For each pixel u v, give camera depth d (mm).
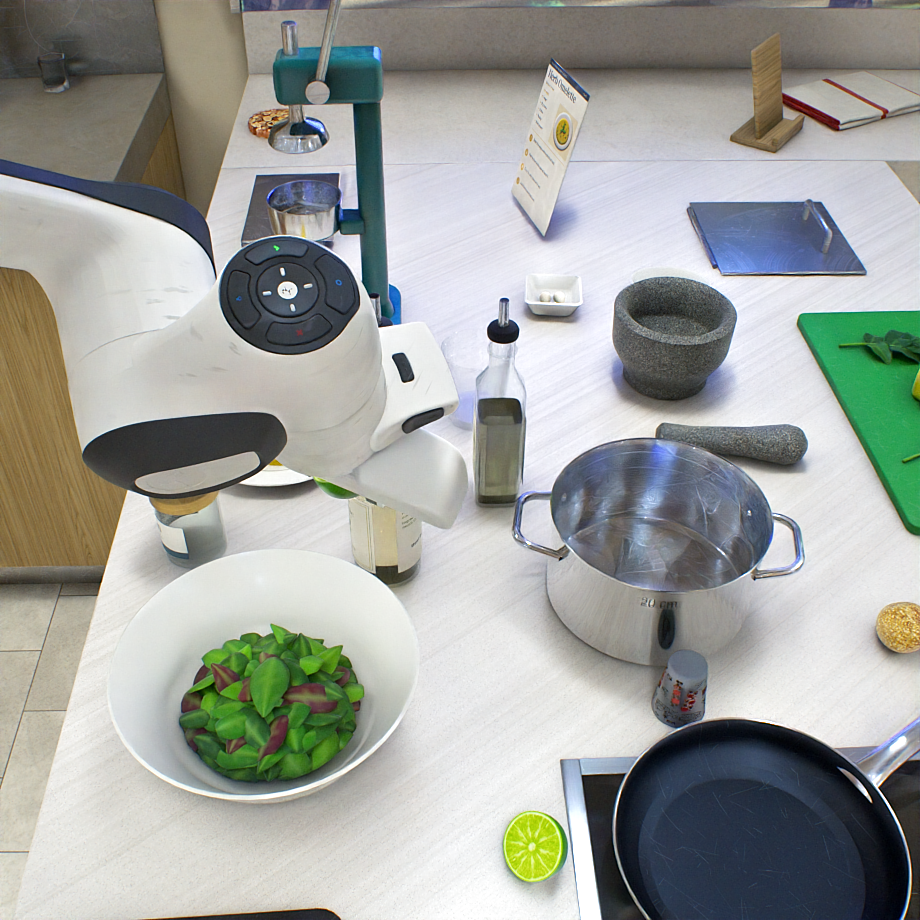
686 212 1585
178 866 796
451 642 963
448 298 1402
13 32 1964
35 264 570
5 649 2118
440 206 1599
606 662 944
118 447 546
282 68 1110
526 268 1460
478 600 1001
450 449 718
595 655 951
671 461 1020
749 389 1250
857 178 1676
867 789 797
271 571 925
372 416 635
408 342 683
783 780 838
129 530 1073
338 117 1856
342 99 1135
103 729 890
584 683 927
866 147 1767
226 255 1491
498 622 980
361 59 1111
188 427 546
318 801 839
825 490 1115
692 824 813
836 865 785
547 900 776
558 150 1462
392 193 1632
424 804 837
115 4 1939
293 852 805
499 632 971
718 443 1138
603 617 913
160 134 1996
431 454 714
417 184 1655
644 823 810
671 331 1277
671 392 1222
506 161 1718
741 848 797
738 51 2016
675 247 1504
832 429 1193
